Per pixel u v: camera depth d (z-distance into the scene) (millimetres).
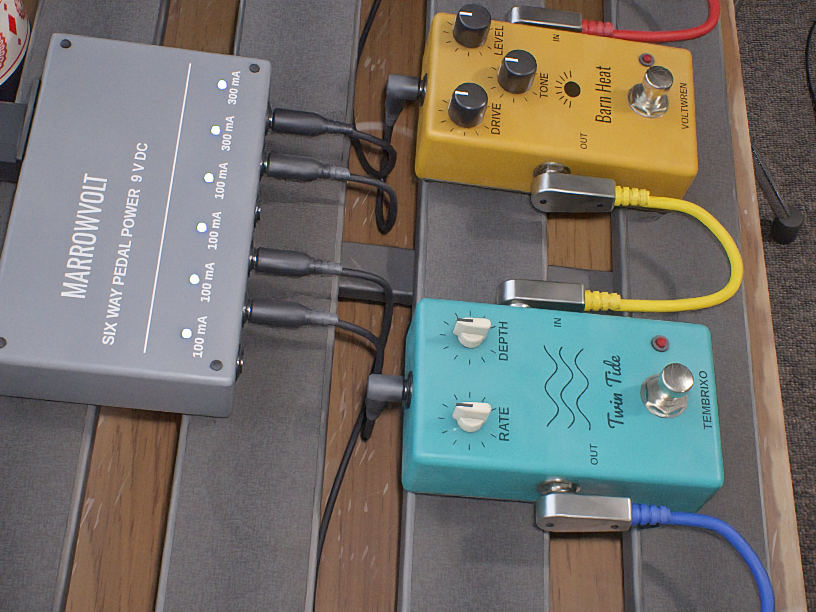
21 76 569
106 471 563
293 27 601
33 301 476
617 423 486
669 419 490
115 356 471
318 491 498
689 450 485
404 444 496
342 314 599
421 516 498
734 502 520
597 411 487
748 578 506
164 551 479
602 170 550
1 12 577
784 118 1645
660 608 494
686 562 505
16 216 492
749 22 1721
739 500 521
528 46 566
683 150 552
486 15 554
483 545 496
